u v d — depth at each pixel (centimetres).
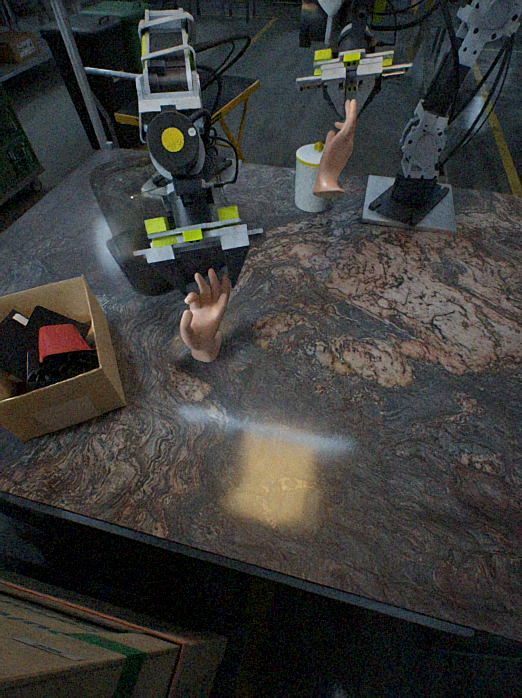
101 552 115.9
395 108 341.4
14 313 53.8
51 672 16.5
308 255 82.3
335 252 82.9
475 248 83.7
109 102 257.6
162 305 72.7
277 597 108.5
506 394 59.9
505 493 50.2
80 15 246.8
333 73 65.0
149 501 49.7
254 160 278.3
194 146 43.9
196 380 61.8
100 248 84.1
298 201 92.8
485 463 52.8
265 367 63.4
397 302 73.0
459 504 49.4
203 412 58.0
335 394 60.0
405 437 55.3
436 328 68.8
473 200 96.2
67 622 39.6
